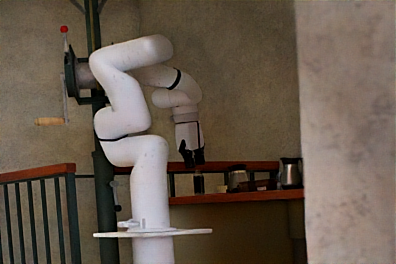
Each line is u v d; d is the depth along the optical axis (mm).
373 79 1129
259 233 2665
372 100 1135
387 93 1110
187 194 3259
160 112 3358
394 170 1116
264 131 2809
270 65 2743
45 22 3194
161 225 1982
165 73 2121
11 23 3121
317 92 1225
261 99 2803
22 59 3154
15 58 3139
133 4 3393
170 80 2130
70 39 3254
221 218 2581
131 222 1970
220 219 2579
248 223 2638
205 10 3015
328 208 1234
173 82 2133
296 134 2673
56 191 2451
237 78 2902
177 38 3191
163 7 3249
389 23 1093
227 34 2921
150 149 1945
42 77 3202
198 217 2534
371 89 1134
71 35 3255
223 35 2941
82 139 3309
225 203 2585
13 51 3133
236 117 2933
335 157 1209
